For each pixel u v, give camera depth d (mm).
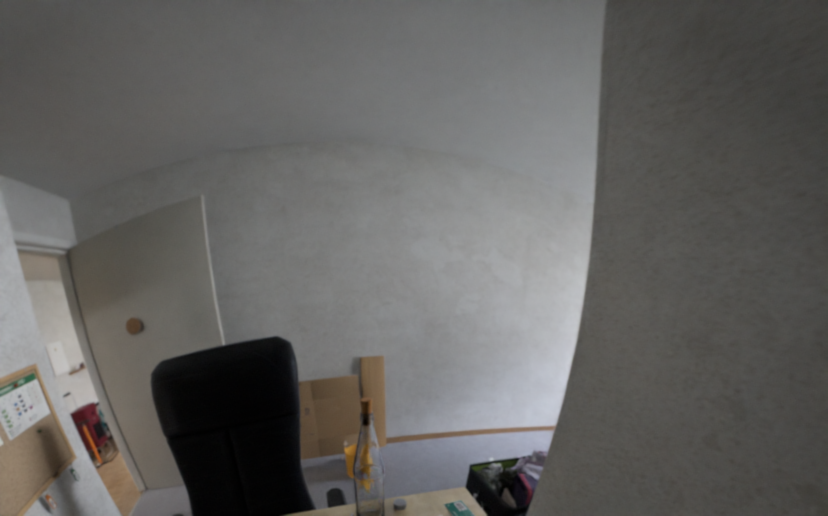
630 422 306
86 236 950
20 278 376
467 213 1486
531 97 495
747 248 89
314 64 405
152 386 651
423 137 986
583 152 783
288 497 876
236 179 1075
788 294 76
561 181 1213
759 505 153
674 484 257
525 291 1942
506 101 560
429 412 2536
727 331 144
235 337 1786
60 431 671
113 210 920
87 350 1389
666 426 254
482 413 2649
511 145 928
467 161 1201
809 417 92
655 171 122
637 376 275
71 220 826
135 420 1805
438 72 451
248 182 1111
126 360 1515
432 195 1377
